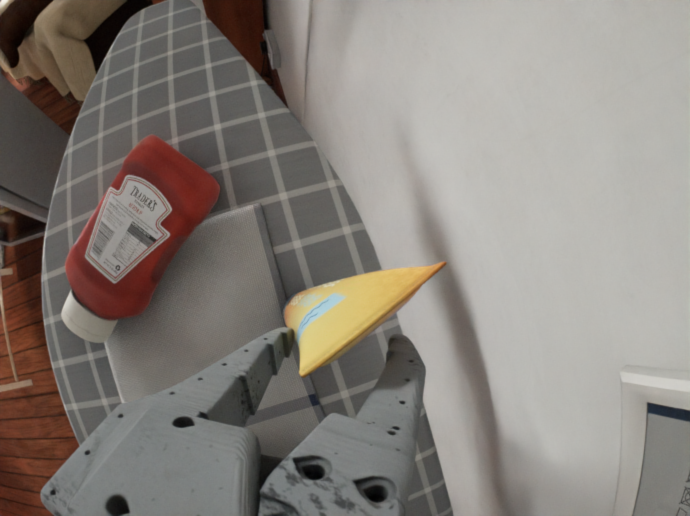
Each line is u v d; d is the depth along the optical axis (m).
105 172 0.237
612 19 0.068
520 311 0.203
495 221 0.208
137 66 0.260
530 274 0.184
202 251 0.238
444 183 0.261
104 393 0.204
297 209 0.258
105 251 0.178
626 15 0.060
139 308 0.195
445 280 0.312
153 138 0.191
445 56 0.194
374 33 0.280
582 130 0.113
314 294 0.126
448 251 0.290
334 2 0.342
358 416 0.063
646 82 0.068
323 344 0.082
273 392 0.228
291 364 0.234
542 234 0.164
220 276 0.237
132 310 0.188
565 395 0.163
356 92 0.391
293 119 0.273
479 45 0.157
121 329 0.215
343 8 0.324
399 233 0.403
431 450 0.238
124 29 0.266
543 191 0.154
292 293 0.246
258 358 0.089
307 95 0.694
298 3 0.507
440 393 0.404
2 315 0.782
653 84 0.065
